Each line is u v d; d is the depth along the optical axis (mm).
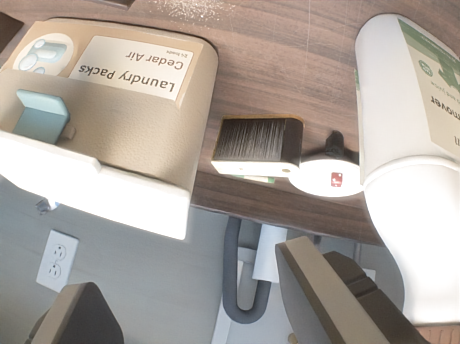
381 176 118
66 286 54
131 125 166
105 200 192
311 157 326
